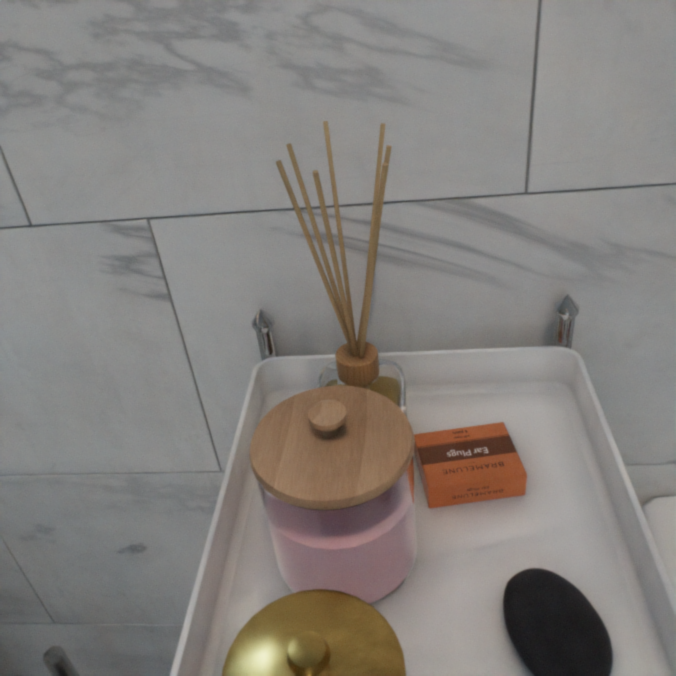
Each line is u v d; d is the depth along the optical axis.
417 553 0.438
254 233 0.534
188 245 0.545
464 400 0.557
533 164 0.483
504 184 0.494
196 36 0.449
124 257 0.556
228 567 0.442
